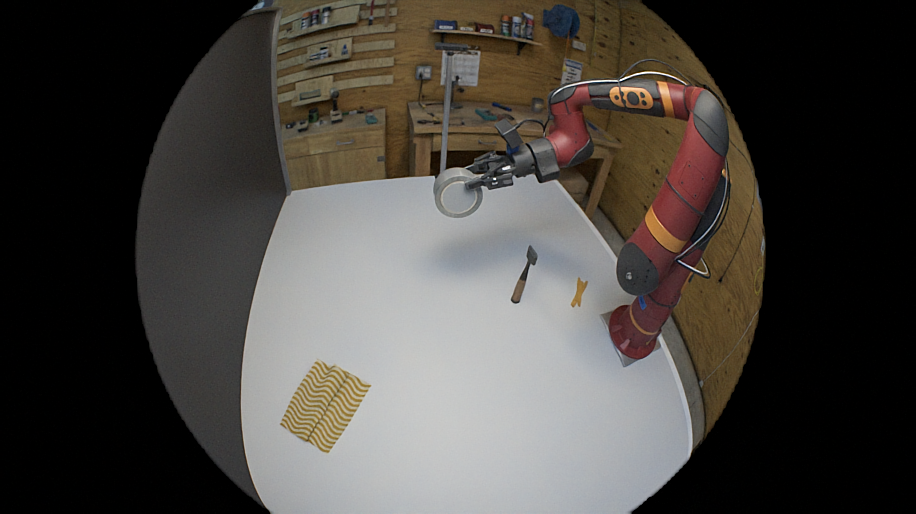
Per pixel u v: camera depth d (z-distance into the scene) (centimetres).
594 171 276.4
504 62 187.7
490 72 193.1
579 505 38.6
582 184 228.1
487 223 112.4
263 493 30.9
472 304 85.1
